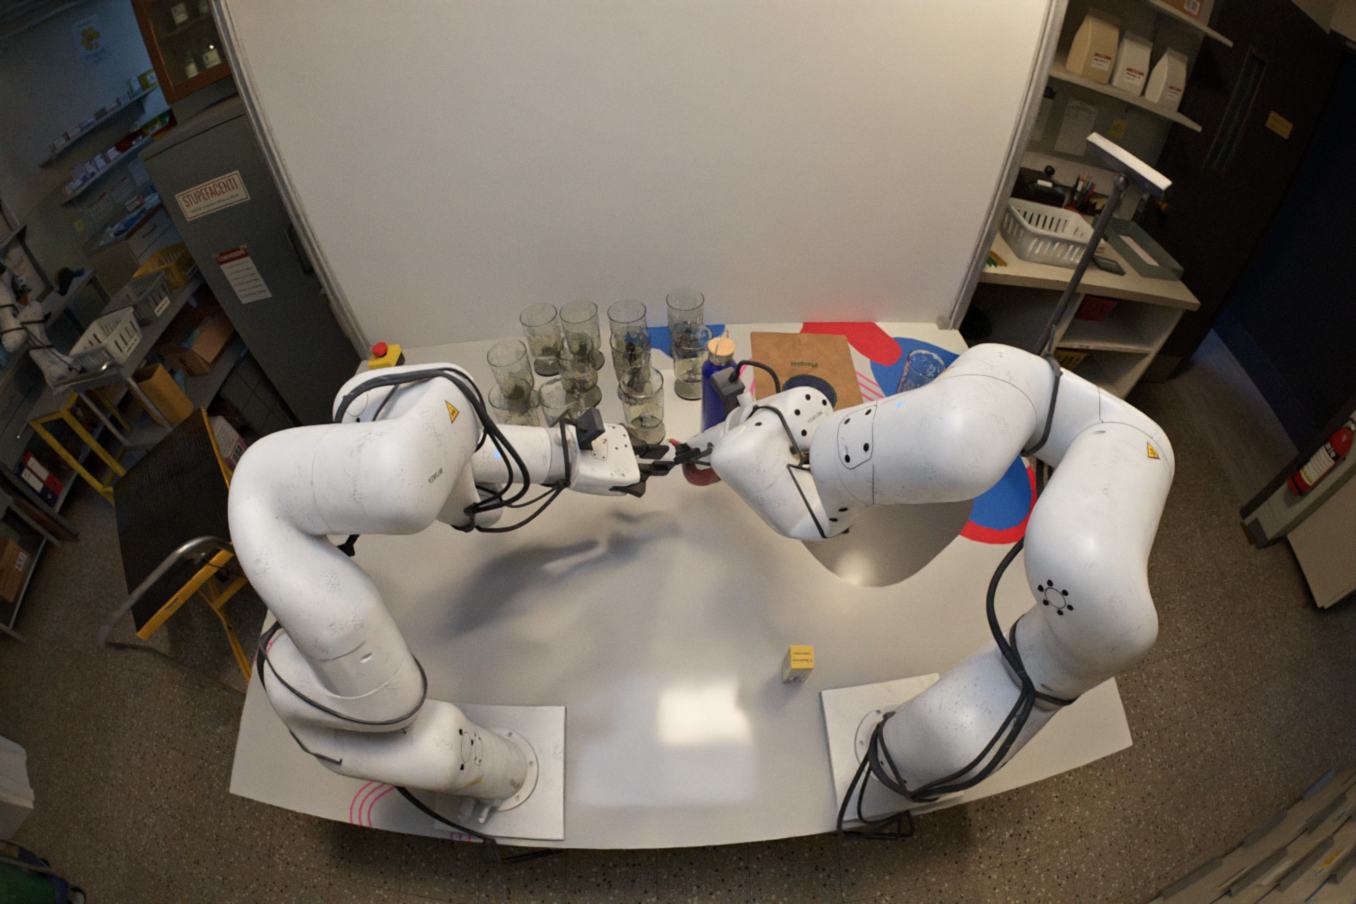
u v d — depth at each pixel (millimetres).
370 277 1089
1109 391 1744
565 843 632
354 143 833
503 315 1222
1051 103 1342
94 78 1606
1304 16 639
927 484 337
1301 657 1285
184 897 917
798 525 564
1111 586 228
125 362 1207
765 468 545
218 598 1402
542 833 627
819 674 783
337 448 325
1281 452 1988
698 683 780
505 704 756
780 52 781
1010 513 948
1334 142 1264
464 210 993
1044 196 1365
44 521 1523
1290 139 1056
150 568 1009
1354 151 1139
